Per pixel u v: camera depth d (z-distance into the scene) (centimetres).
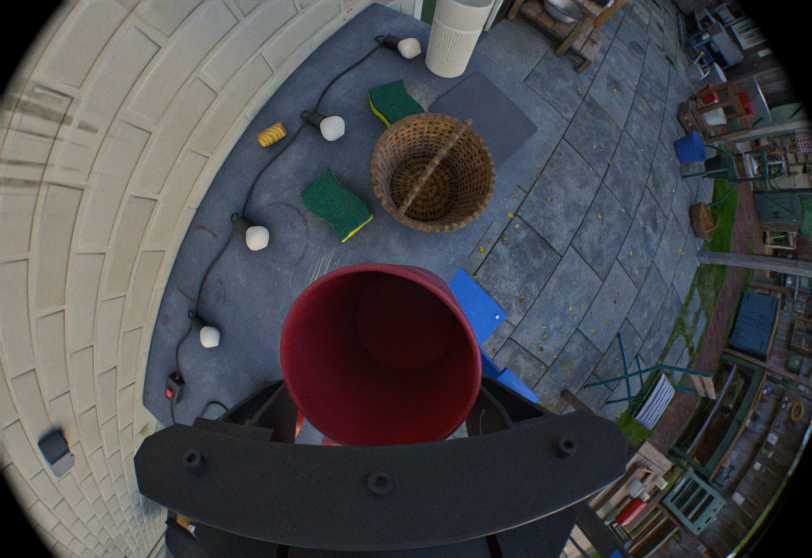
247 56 25.2
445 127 30.9
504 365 136.5
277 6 20.8
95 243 19.1
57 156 7.5
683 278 136.9
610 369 142.2
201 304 41.4
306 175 39.4
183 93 20.7
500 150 39.7
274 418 8.0
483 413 8.9
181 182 31.5
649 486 76.2
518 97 38.5
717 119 84.9
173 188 30.5
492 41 110.1
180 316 41.5
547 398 141.7
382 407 12.8
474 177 34.6
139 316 35.6
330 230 40.8
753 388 83.7
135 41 8.4
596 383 134.2
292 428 9.6
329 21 31.9
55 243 11.6
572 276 131.5
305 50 34.2
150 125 19.2
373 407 12.7
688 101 98.8
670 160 123.0
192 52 16.7
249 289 41.5
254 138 37.8
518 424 7.9
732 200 128.0
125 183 20.4
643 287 135.2
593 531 18.4
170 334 41.9
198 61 18.7
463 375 10.7
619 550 13.3
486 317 130.7
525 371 137.9
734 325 153.4
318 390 11.2
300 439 45.9
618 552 13.1
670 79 110.0
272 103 37.0
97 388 25.7
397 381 16.2
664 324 141.0
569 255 129.8
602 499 70.4
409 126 30.4
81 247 16.7
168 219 33.2
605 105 116.9
